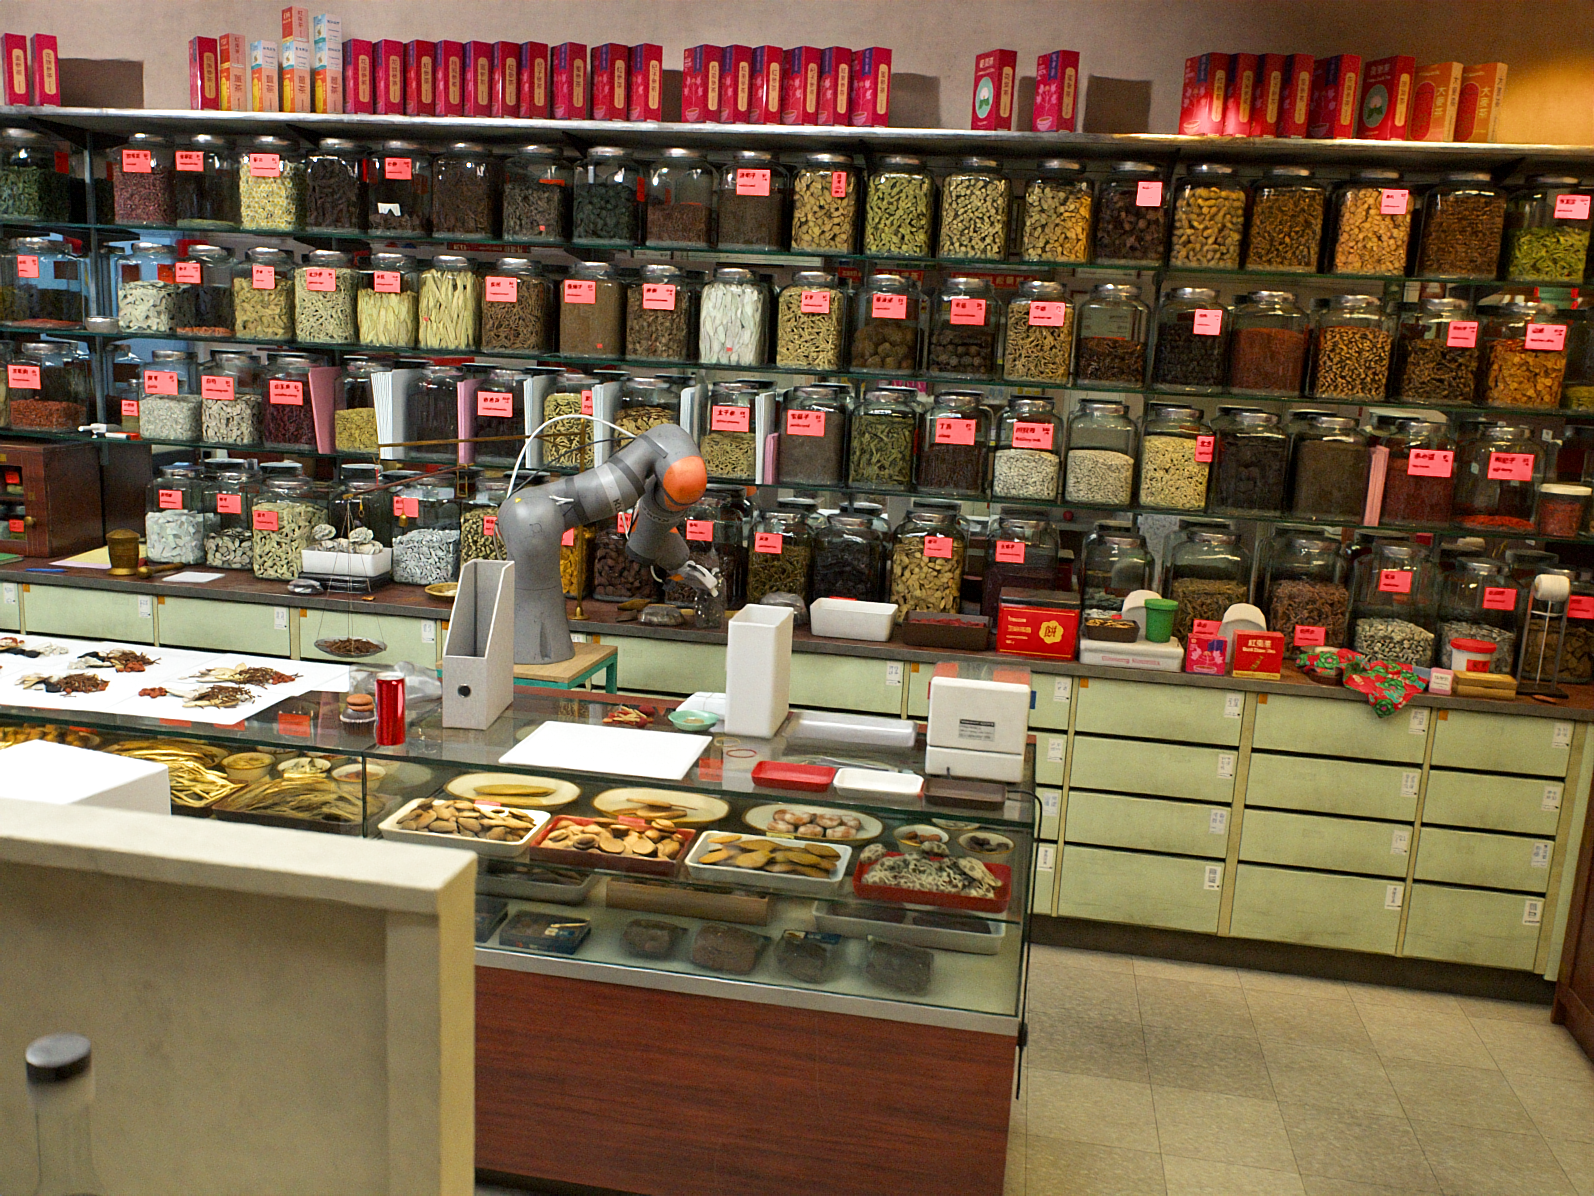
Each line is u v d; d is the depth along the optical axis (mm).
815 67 4006
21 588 4547
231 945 978
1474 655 3906
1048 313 4060
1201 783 3978
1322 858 3957
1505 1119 3367
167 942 987
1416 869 3915
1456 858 3890
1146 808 4020
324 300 4453
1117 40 4137
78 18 4700
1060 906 4122
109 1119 1025
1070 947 4199
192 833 988
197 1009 993
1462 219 3832
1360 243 3884
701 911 2975
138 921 988
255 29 4598
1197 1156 3150
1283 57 3778
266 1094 996
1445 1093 3473
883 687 4092
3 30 4756
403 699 2747
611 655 3802
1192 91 3871
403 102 4285
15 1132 1043
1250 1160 3145
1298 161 4060
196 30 4635
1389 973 4041
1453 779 3851
